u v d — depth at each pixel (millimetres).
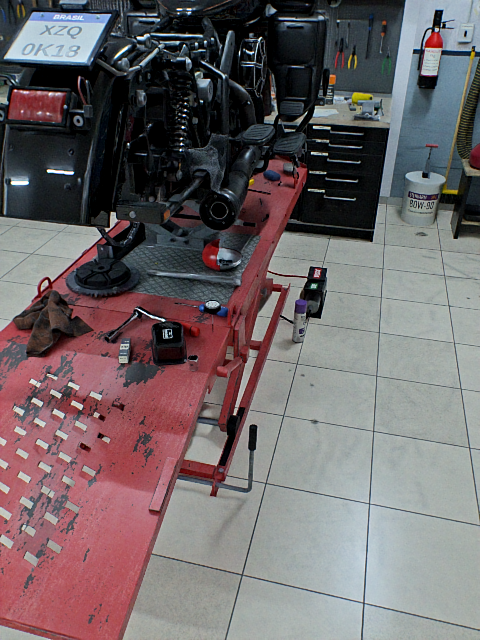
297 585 1855
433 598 1821
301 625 1742
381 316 3292
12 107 1207
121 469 1382
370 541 2000
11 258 3894
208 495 2167
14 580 1211
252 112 2123
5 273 3704
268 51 2408
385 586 1855
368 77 4343
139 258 2180
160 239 2274
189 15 1962
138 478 1363
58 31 1247
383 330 3165
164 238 2267
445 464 2314
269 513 2098
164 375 1579
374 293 3524
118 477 1368
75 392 1553
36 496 1344
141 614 1767
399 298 3474
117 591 1185
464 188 4062
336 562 1928
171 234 2259
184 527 2042
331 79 4039
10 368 1626
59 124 1176
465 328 3191
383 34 4132
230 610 1781
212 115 2006
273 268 3803
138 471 1376
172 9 1975
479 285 3626
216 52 1932
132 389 1551
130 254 2209
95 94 1233
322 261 3900
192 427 1474
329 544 1988
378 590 1842
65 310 1813
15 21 4747
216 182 1652
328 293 3518
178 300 1919
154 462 1391
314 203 4107
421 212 4381
